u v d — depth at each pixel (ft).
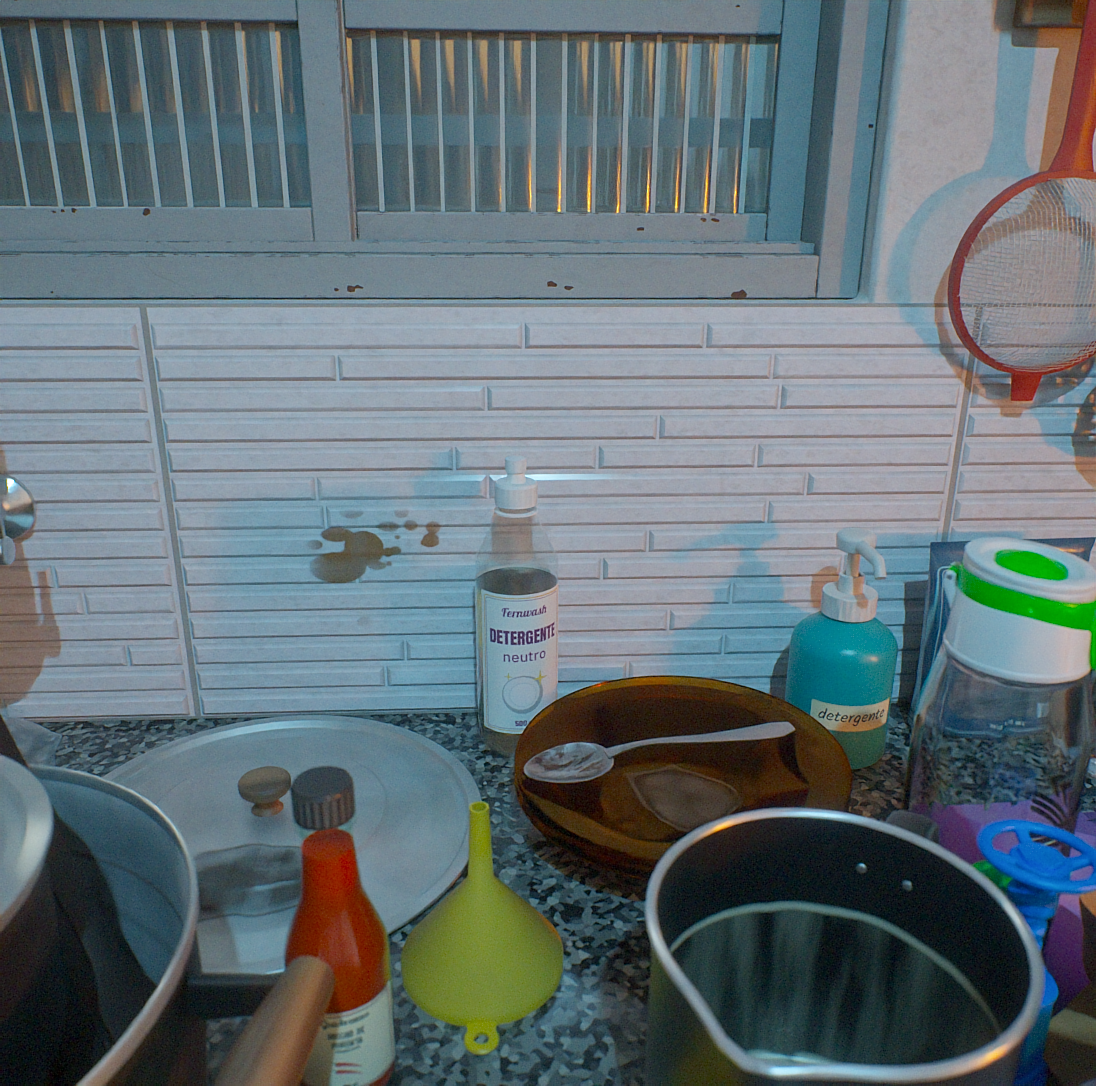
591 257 2.388
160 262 2.338
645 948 1.872
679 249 2.437
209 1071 1.607
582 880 2.055
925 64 2.213
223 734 2.563
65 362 2.308
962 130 2.265
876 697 2.384
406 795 2.280
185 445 2.404
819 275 2.433
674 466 2.484
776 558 2.586
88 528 2.453
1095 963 1.590
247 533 2.490
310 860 1.410
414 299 2.408
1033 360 2.439
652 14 2.360
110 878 1.662
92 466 2.403
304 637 2.598
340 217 2.390
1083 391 2.471
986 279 2.211
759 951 1.560
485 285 2.397
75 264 2.329
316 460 2.422
